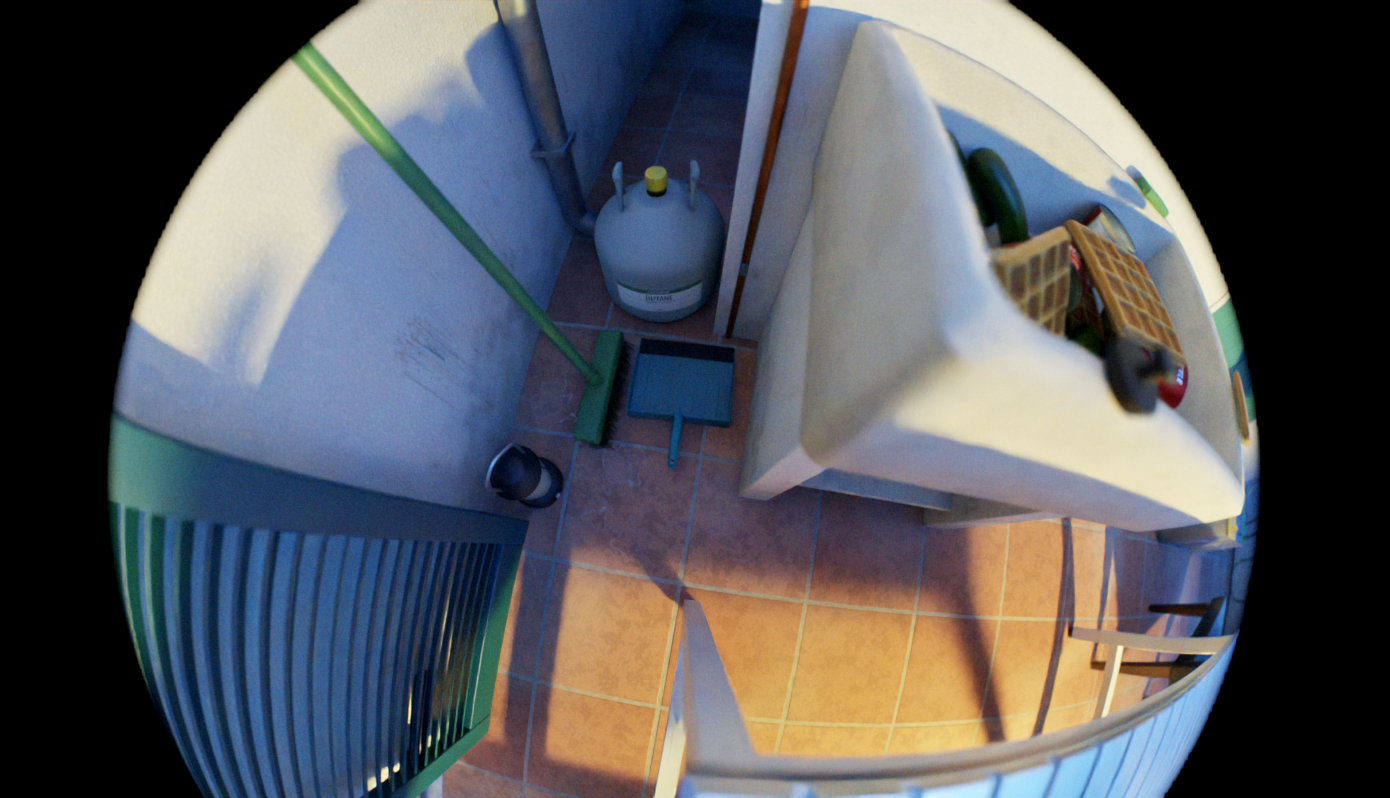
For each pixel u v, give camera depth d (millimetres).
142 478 95
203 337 184
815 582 899
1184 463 142
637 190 679
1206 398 213
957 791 142
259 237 214
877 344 213
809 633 880
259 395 279
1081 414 148
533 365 982
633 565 903
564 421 957
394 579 450
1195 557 897
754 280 758
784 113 374
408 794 462
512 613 880
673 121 1155
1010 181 290
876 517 926
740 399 970
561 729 834
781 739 836
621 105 1087
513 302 824
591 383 829
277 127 152
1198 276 220
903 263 182
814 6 221
